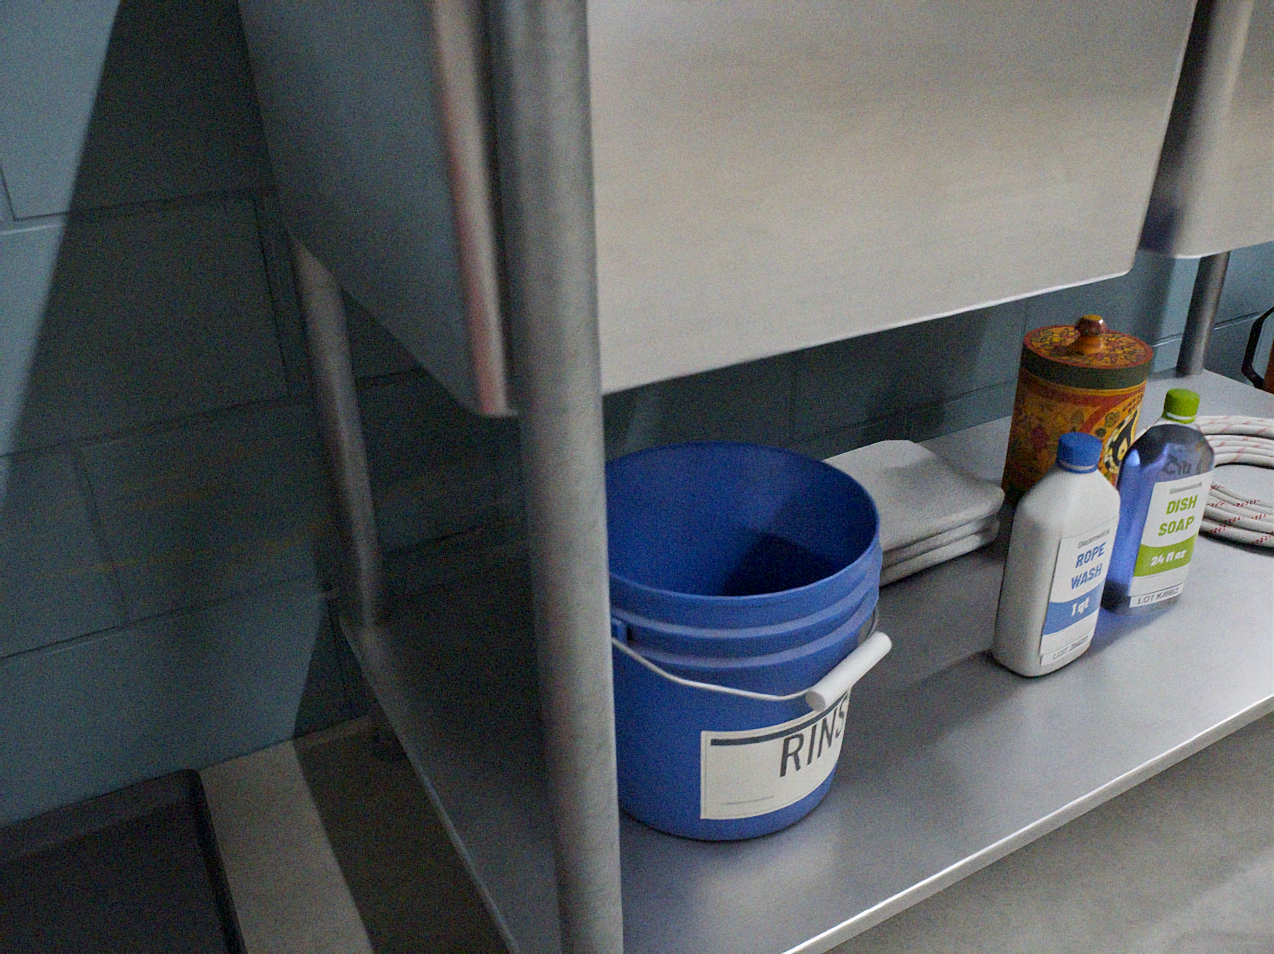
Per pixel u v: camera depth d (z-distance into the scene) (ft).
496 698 3.241
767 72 1.673
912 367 4.751
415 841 3.510
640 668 2.485
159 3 2.815
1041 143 2.028
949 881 2.634
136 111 2.892
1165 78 2.118
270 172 3.126
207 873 3.376
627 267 1.704
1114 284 5.202
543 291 1.490
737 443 2.980
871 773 2.922
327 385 3.174
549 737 1.897
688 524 3.082
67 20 2.729
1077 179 2.120
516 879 2.623
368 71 1.722
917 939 3.128
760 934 2.464
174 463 3.335
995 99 1.925
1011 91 1.935
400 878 3.373
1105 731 3.046
